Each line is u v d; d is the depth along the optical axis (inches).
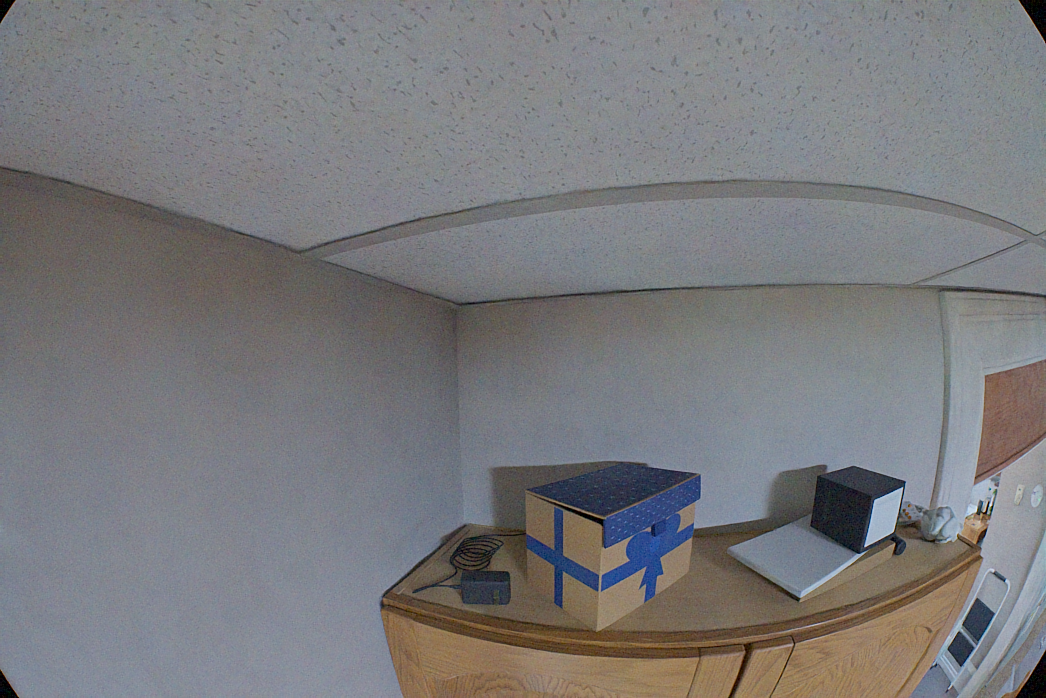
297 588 11.57
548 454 25.58
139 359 7.00
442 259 15.70
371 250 13.69
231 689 6.39
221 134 5.08
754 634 10.61
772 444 20.75
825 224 10.12
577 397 25.16
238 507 9.94
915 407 16.55
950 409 14.31
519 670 12.86
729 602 13.66
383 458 18.69
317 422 14.44
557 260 16.57
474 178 8.76
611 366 24.54
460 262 16.33
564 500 16.24
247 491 10.47
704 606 13.90
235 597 8.62
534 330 26.33
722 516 21.48
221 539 8.89
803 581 11.63
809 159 6.45
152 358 7.46
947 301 14.76
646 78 5.00
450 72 4.94
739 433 21.57
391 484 19.10
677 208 10.41
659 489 16.19
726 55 4.05
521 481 26.08
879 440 17.71
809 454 19.75
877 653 6.97
